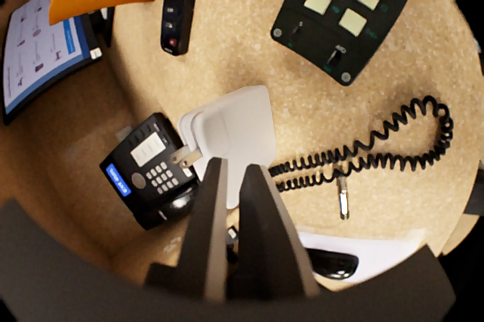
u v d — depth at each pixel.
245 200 0.060
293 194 0.186
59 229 0.186
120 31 0.236
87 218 0.316
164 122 0.277
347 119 0.100
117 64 0.339
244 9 0.097
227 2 0.100
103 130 0.387
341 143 0.113
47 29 0.114
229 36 0.122
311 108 0.116
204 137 0.086
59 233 0.177
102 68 0.385
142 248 0.321
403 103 0.061
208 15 0.118
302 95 0.115
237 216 0.299
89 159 0.351
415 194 0.073
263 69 0.124
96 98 0.375
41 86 0.139
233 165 0.110
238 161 0.114
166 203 0.277
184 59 0.175
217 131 0.093
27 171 0.154
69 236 0.209
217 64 0.151
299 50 0.077
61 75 0.166
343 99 0.094
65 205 0.278
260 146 0.134
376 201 0.109
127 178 0.292
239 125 0.108
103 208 0.356
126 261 0.288
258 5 0.089
